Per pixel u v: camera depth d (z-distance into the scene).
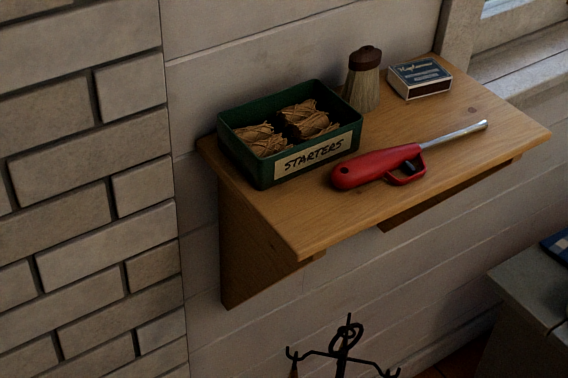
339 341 1.474
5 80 0.669
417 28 1.004
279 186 0.832
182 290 1.021
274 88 0.915
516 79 1.198
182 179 0.921
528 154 1.443
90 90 0.737
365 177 0.821
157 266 0.957
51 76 0.693
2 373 0.910
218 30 0.807
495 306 1.862
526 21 1.249
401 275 1.449
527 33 1.275
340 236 0.781
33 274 0.849
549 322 1.383
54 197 0.796
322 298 1.321
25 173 0.744
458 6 0.996
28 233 0.795
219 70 0.844
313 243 0.768
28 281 0.840
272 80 0.904
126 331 1.015
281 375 1.418
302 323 1.336
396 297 1.500
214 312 1.148
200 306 1.116
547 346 1.516
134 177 0.835
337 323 1.419
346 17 0.911
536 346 1.546
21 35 0.651
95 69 0.725
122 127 0.780
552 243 1.501
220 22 0.802
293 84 0.930
